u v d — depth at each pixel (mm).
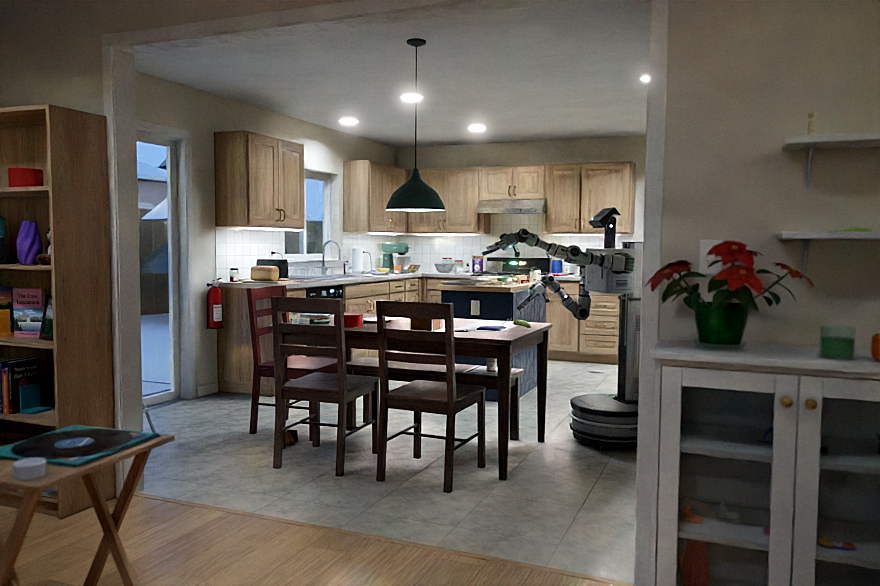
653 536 2176
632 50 4413
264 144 5900
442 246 8716
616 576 2682
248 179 5735
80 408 3266
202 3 3111
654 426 2154
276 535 3031
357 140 7988
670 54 2391
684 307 2423
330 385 3944
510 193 8013
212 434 4624
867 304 2218
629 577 2675
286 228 6297
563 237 8137
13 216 3611
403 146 8757
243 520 3193
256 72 5054
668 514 2156
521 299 5757
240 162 5723
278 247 6667
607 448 4305
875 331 2214
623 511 3337
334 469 3921
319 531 3076
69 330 3197
